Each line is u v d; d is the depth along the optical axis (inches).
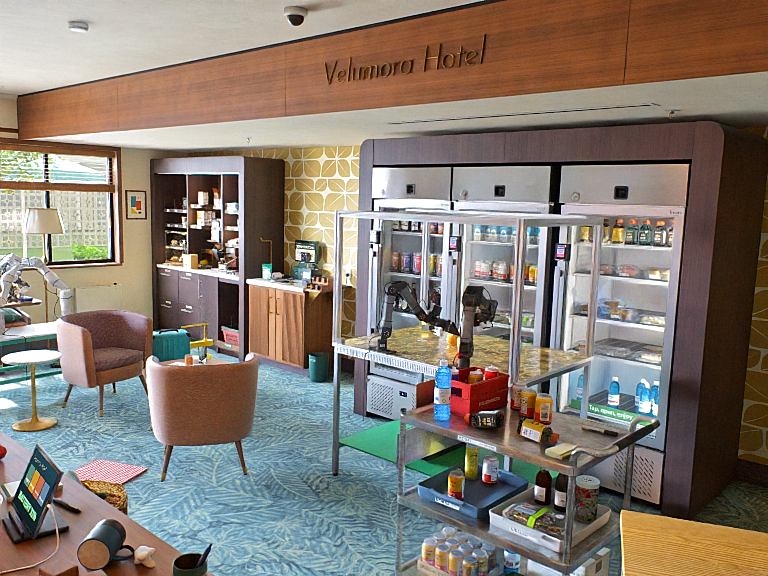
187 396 163.05
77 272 310.08
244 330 287.60
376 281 214.00
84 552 63.58
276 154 297.02
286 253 297.95
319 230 282.32
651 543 65.22
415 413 110.41
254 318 282.96
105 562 63.73
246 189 280.24
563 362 155.43
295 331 265.94
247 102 179.99
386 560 134.39
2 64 213.30
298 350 265.51
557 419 109.55
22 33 169.57
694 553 63.62
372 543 140.81
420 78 140.55
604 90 121.31
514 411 112.34
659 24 107.77
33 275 296.30
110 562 65.32
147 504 155.63
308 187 284.74
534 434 98.49
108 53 190.42
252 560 133.05
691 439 152.06
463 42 132.73
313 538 142.18
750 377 176.13
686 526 68.91
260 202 286.18
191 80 196.67
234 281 292.21
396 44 144.13
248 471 175.53
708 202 145.63
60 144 297.88
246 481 169.40
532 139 172.65
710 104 134.82
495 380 112.13
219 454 186.42
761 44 98.53
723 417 165.86
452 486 107.74
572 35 117.59
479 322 158.73
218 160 289.75
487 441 97.54
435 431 103.78
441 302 197.18
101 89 233.53
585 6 115.64
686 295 150.22
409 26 141.39
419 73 140.62
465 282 196.71
